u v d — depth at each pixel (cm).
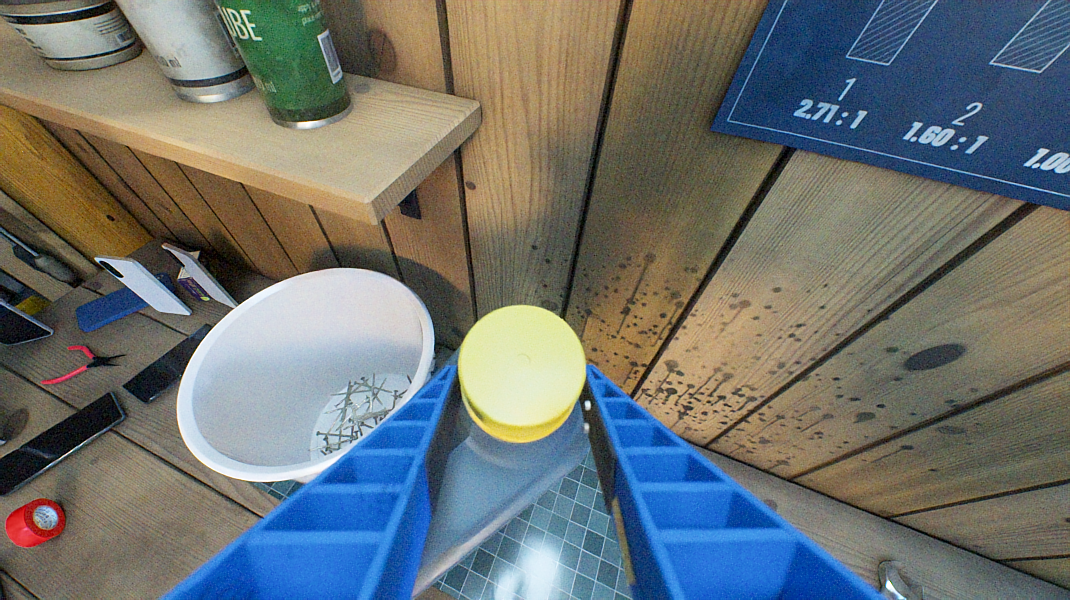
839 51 22.1
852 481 54.2
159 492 56.3
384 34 32.7
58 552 51.1
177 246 90.3
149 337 73.7
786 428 51.4
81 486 56.4
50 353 70.7
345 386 67.5
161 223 88.0
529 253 46.0
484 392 11.9
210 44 29.3
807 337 38.8
